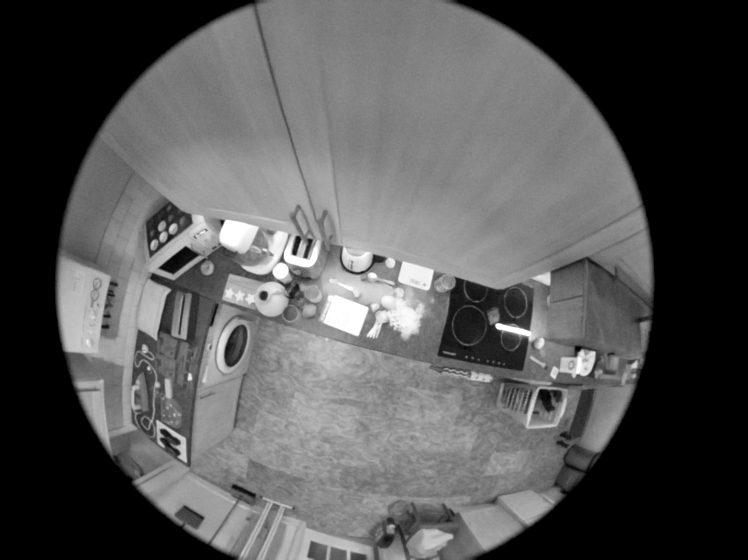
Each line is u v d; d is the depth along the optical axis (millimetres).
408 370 1970
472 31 93
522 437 1776
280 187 453
